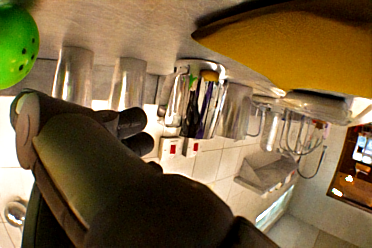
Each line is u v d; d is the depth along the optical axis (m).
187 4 0.084
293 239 2.365
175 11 0.095
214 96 0.233
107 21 0.119
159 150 0.650
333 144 2.564
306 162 2.974
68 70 0.216
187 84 0.230
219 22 0.096
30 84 0.328
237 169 1.104
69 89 0.221
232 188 1.136
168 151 0.647
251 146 1.150
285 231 2.593
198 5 0.084
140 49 0.214
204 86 0.226
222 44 0.109
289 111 1.490
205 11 0.090
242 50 0.114
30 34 0.073
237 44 0.105
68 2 0.081
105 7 0.093
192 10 0.091
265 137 1.052
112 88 0.287
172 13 0.099
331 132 2.599
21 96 0.067
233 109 0.469
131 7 0.093
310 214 2.796
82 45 0.206
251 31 0.084
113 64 0.397
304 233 2.498
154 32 0.141
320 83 0.134
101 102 0.481
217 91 0.233
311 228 2.625
